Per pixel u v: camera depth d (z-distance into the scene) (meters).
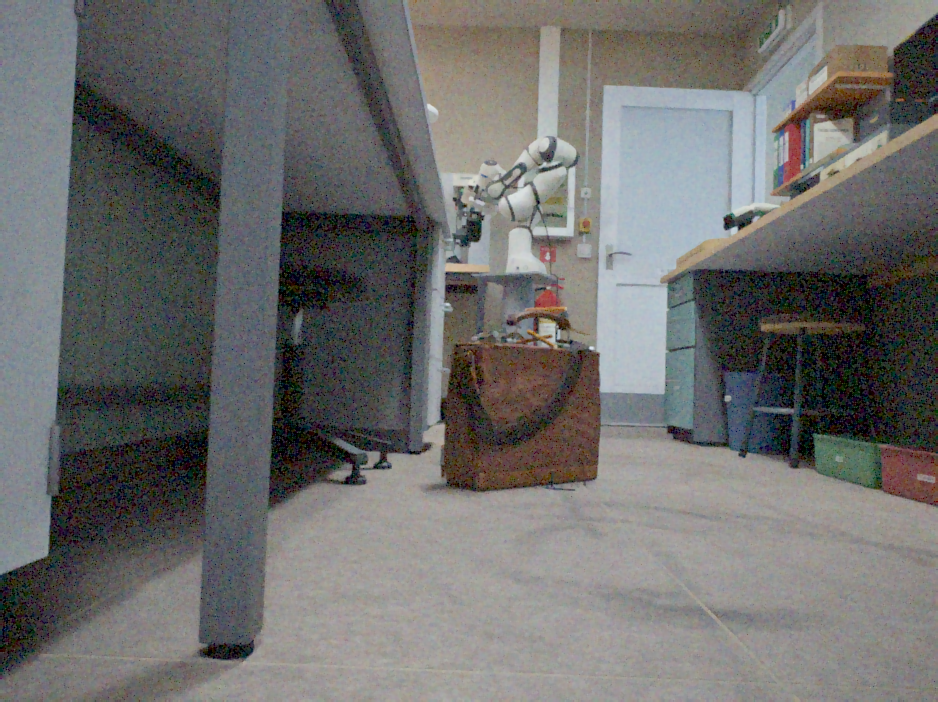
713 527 1.179
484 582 0.805
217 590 0.560
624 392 4.259
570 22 4.409
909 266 2.606
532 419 1.560
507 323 1.594
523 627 0.660
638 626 0.674
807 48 3.786
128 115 1.431
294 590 0.750
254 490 0.563
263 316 0.570
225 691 0.505
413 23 4.488
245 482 0.563
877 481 1.746
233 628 0.559
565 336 4.416
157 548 0.909
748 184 4.322
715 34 4.477
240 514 0.562
